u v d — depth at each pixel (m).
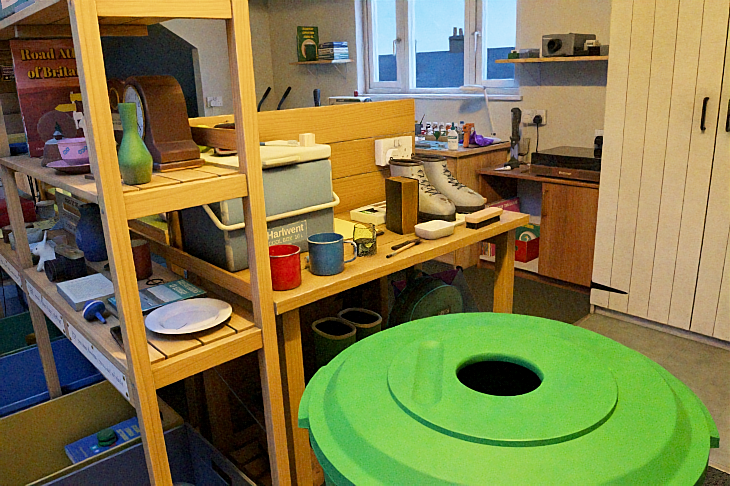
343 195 1.867
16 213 1.553
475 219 1.608
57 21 1.120
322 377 0.939
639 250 2.549
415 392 0.823
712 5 2.112
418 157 1.894
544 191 3.005
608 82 2.482
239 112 1.041
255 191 1.086
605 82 3.113
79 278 1.430
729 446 1.780
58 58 1.450
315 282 1.262
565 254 3.030
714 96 2.182
